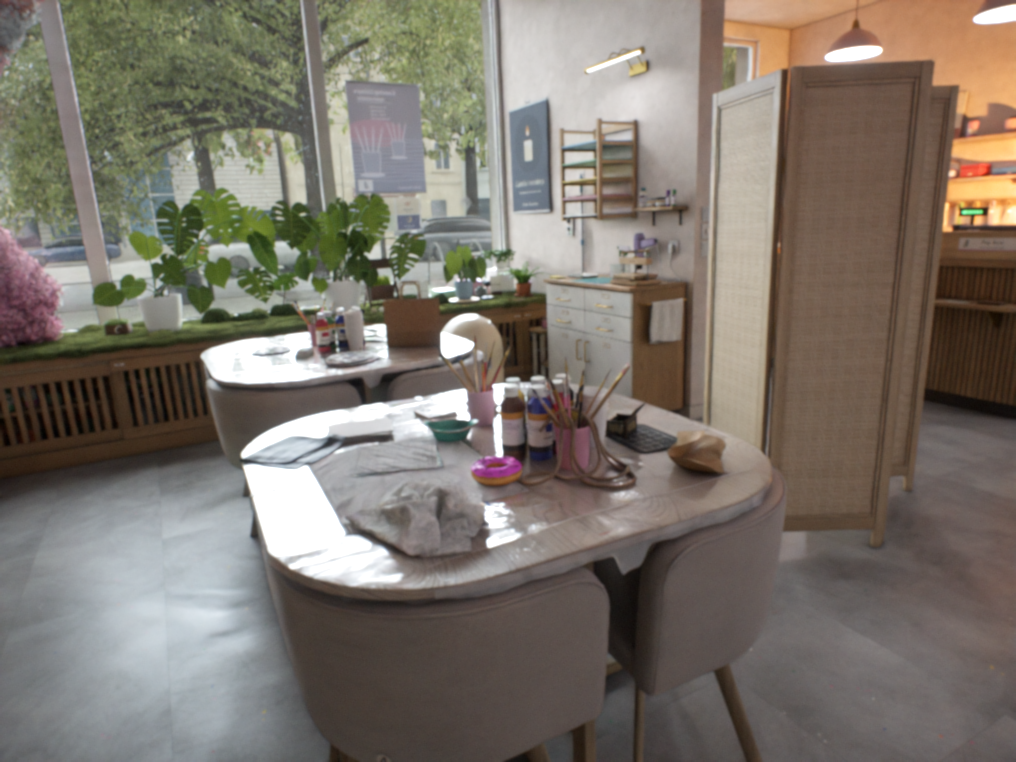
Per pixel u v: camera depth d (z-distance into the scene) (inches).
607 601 42.17
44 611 89.89
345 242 177.24
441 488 43.96
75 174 164.67
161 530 112.97
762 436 94.05
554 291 174.14
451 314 183.66
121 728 67.89
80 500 127.44
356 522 44.90
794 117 82.69
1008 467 123.78
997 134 204.44
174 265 159.68
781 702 67.48
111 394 154.34
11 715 70.44
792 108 82.43
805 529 96.58
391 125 200.72
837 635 77.60
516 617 38.64
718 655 48.72
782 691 69.01
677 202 152.63
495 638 38.35
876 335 89.64
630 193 166.77
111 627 85.53
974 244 149.92
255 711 69.46
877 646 75.37
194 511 120.10
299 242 179.44
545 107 192.89
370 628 37.68
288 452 59.87
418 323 109.02
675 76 147.17
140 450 152.56
